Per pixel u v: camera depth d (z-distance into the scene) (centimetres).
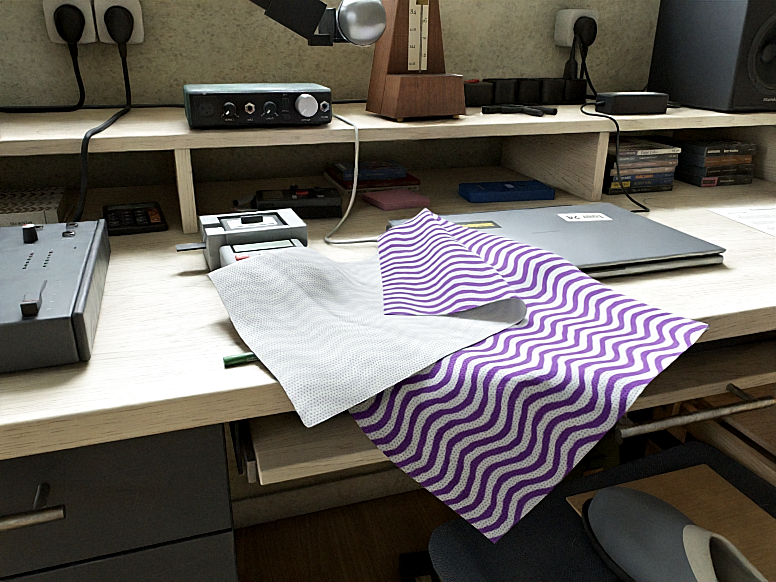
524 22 119.3
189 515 61.2
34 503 53.1
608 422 47.5
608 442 138.7
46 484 55.1
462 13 115.0
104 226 69.2
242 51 105.5
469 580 67.2
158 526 60.5
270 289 56.9
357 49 111.3
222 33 103.6
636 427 65.0
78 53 98.2
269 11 67.2
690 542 62.1
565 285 62.8
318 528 138.1
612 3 123.7
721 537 61.8
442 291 61.8
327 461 59.2
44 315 47.7
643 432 65.3
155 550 61.3
